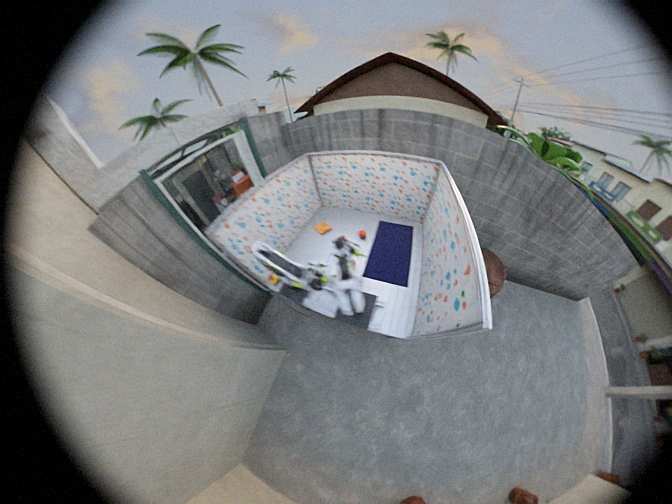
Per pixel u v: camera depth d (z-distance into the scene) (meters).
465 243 0.401
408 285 0.930
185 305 0.473
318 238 1.241
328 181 1.264
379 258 1.076
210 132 0.554
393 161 0.939
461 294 0.354
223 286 0.981
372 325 0.748
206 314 0.666
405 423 0.734
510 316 1.304
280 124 1.045
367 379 1.132
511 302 1.435
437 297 0.544
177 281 0.480
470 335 1.301
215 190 2.697
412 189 1.081
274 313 1.606
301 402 0.901
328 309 0.810
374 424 0.758
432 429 0.618
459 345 1.252
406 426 0.705
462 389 0.881
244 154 0.870
